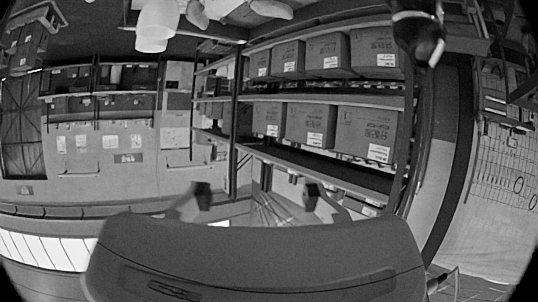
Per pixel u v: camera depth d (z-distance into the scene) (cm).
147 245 8.2
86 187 322.6
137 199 416.4
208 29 54.5
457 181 163.9
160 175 450.4
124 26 39.0
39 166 233.4
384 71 83.8
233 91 186.8
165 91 386.1
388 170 289.3
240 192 609.9
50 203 241.4
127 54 304.1
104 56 281.2
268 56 148.8
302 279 7.4
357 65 89.9
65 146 276.5
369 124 87.0
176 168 423.9
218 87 324.9
